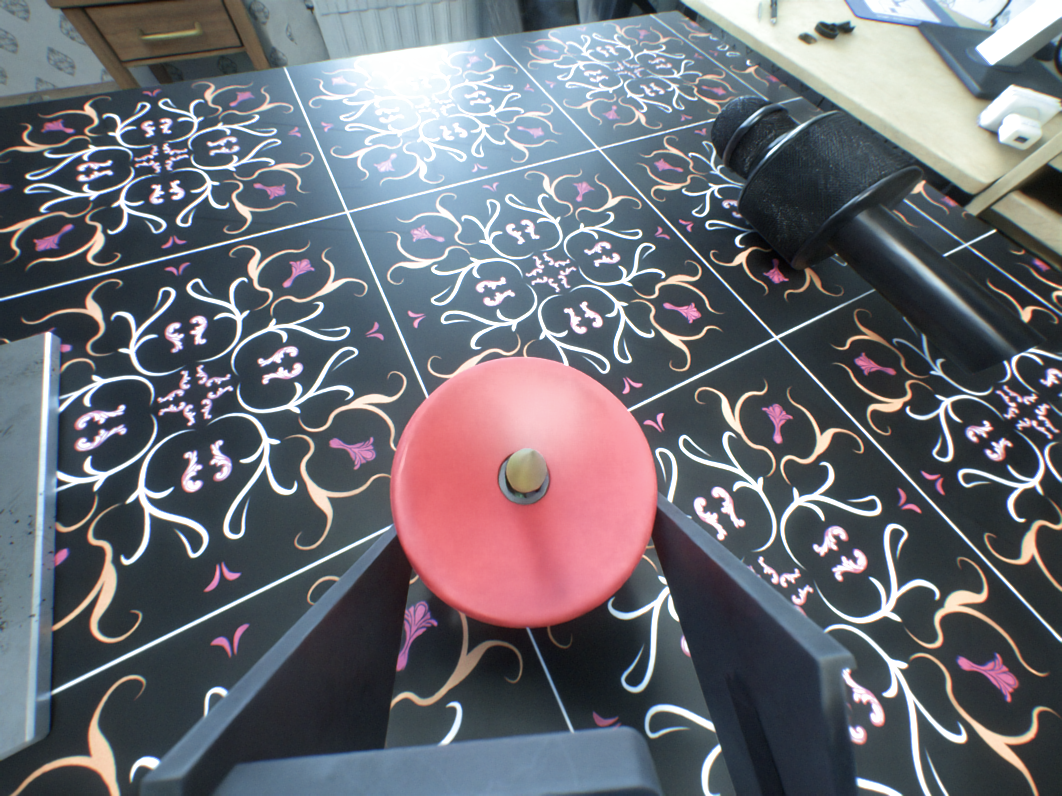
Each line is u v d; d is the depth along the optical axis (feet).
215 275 0.841
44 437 0.629
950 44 2.437
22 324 0.751
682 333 0.858
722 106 1.347
